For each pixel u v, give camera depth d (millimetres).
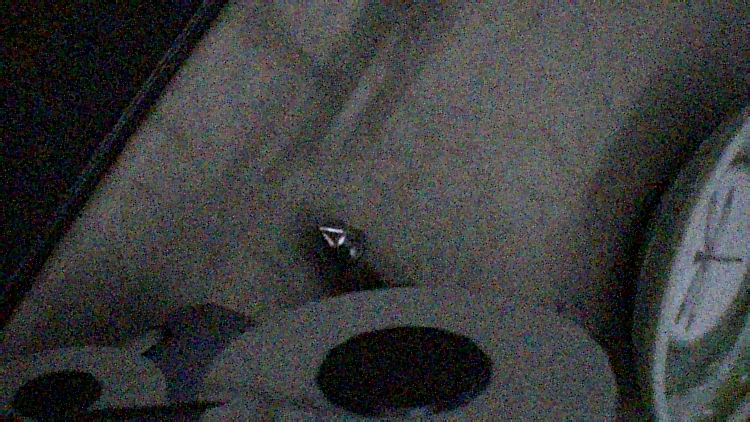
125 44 143
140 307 145
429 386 53
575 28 196
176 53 137
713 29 234
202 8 138
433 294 64
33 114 148
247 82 146
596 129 211
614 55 207
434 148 178
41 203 134
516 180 196
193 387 119
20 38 842
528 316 60
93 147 134
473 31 176
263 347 59
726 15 236
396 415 51
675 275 204
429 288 65
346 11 155
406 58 167
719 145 207
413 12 165
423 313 62
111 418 52
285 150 155
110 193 137
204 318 130
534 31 187
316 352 58
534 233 206
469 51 176
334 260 159
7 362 120
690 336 252
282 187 156
